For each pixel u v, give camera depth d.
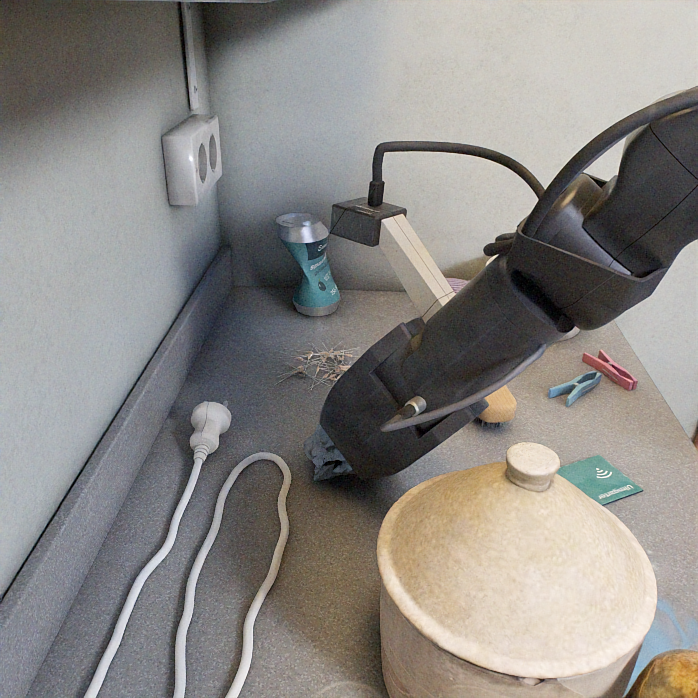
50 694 0.412
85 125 0.492
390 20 0.786
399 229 0.501
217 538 0.528
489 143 0.846
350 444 0.521
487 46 0.793
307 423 0.664
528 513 0.347
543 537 0.342
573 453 0.629
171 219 0.703
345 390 0.502
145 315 0.636
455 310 0.438
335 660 0.436
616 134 0.318
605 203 0.356
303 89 0.827
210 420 0.619
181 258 0.744
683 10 0.765
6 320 0.398
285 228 0.824
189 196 0.685
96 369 0.529
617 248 0.365
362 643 0.447
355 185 0.881
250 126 0.851
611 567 0.352
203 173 0.722
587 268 0.364
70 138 0.470
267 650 0.441
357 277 0.942
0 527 0.400
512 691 0.332
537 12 0.774
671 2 0.762
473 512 0.358
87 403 0.515
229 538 0.528
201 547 0.512
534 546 0.340
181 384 0.713
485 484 0.366
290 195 0.891
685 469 0.611
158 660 0.434
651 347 0.971
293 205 0.898
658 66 0.794
